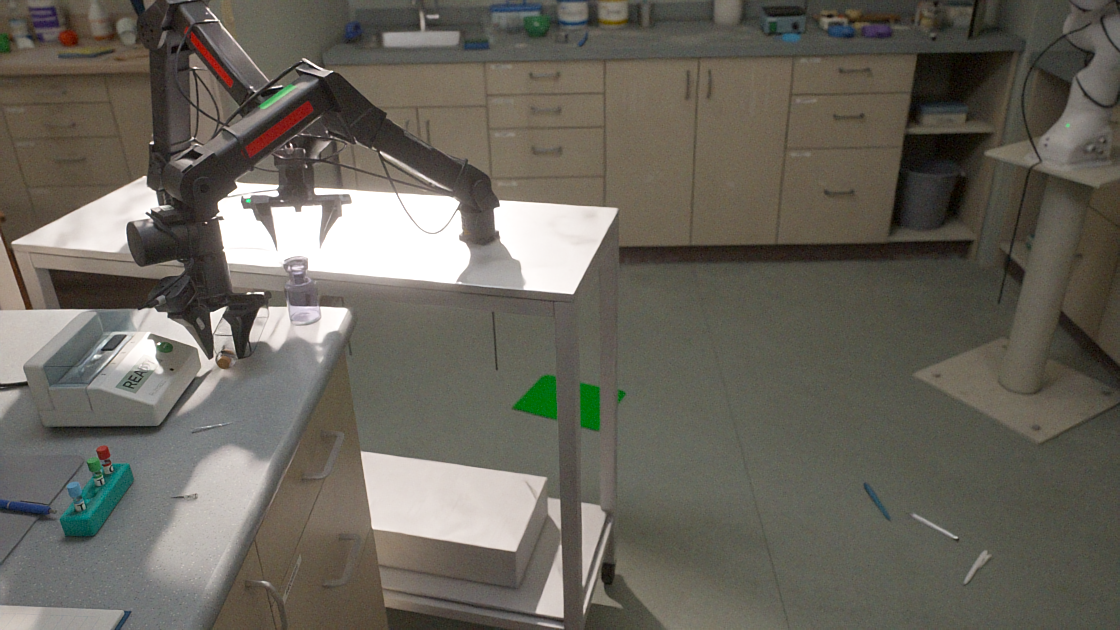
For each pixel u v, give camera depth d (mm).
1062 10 3167
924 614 2008
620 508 2356
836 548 2203
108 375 1145
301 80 1267
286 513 1175
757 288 3505
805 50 3263
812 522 2289
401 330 3269
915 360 2990
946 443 2574
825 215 3573
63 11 3828
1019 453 2524
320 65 3367
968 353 2998
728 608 2038
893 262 3690
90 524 962
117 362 1174
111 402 1128
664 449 2583
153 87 1573
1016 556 2163
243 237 1621
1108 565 2128
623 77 3336
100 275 3775
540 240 1574
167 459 1092
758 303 3390
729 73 3320
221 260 1233
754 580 2114
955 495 2369
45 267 1634
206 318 1290
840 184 3511
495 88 3366
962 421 2670
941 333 3149
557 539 1934
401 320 3339
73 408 1133
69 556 943
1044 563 2139
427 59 3309
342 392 1451
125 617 862
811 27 3549
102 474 1026
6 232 3727
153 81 1566
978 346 3062
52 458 1094
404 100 3395
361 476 1567
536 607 1761
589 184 3534
